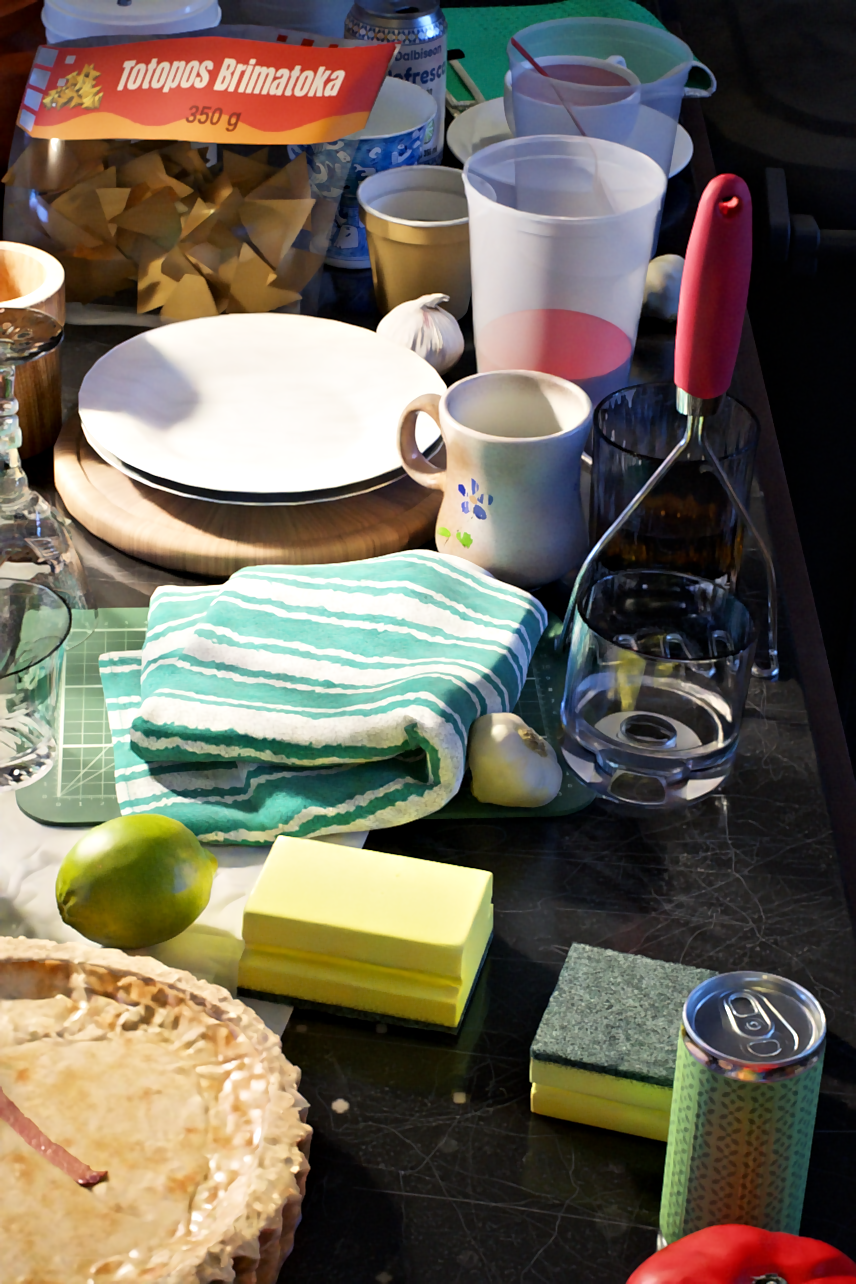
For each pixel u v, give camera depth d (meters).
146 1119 1.146
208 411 1.608
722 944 1.287
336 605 1.438
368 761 1.353
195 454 1.568
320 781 1.342
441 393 1.605
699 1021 1.079
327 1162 1.165
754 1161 1.080
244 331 1.660
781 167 2.323
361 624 1.425
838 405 2.438
